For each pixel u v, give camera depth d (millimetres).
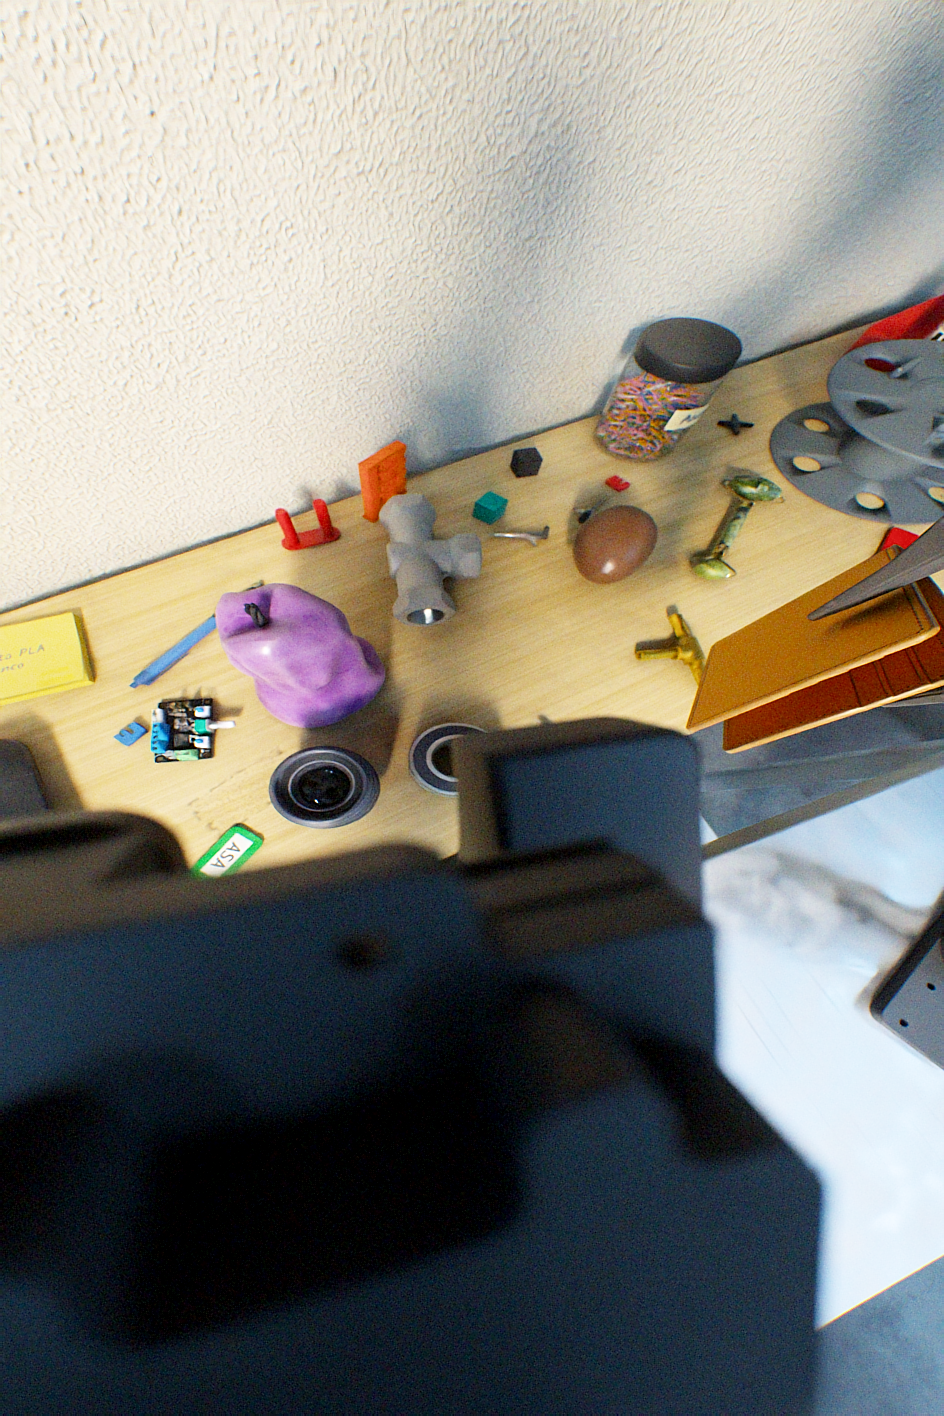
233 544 379
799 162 323
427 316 307
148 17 163
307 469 382
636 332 403
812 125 303
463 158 239
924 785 393
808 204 359
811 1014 329
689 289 385
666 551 388
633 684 341
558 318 354
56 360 241
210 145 197
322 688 278
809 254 408
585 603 366
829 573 384
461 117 224
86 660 333
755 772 731
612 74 234
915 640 140
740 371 476
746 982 335
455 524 392
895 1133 305
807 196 352
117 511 339
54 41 159
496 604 364
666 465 424
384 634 351
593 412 479
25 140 175
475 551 325
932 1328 806
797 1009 330
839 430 443
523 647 350
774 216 355
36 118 172
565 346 382
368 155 222
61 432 274
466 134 230
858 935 349
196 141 194
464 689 336
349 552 379
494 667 344
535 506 402
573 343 383
